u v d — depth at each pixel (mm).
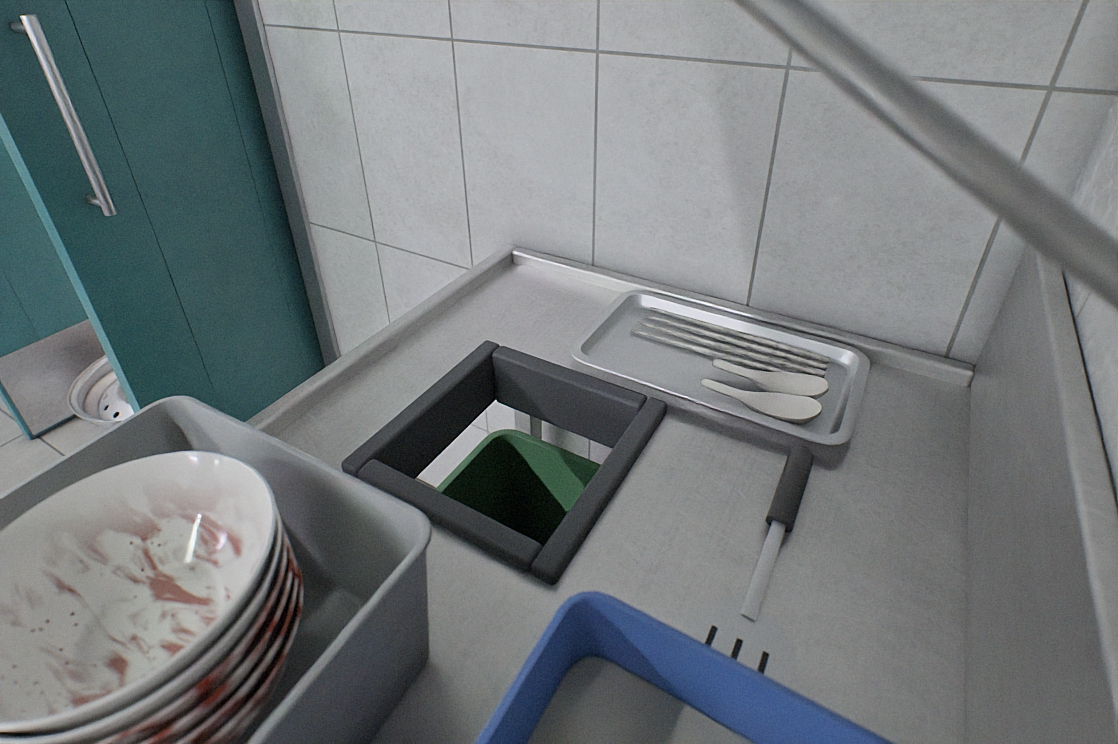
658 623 362
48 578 402
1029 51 601
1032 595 375
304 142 1232
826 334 808
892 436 673
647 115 833
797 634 486
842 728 315
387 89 1054
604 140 883
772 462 644
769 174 784
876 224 744
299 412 714
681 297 898
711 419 701
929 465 637
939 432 678
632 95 831
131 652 384
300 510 502
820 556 546
